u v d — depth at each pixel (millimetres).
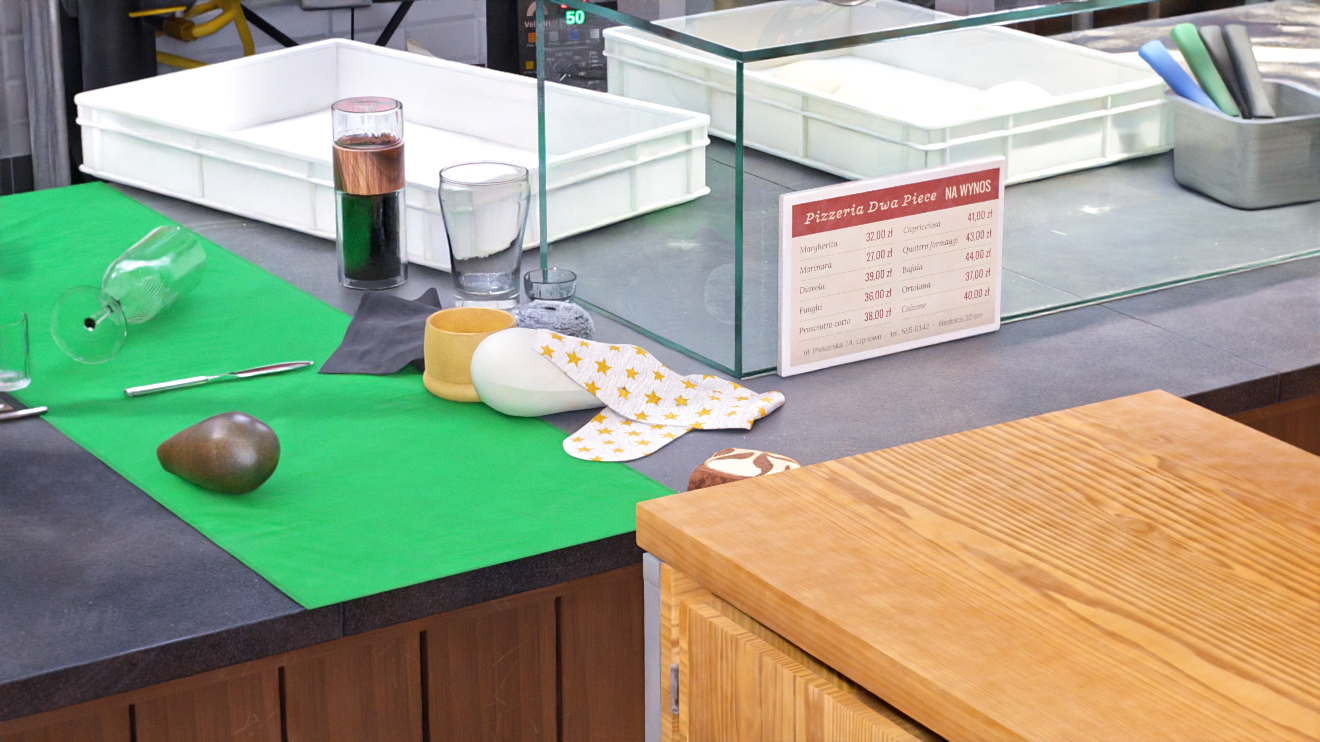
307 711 2306
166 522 2378
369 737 2345
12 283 2985
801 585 2087
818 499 2244
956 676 1943
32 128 4997
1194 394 2664
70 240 3129
